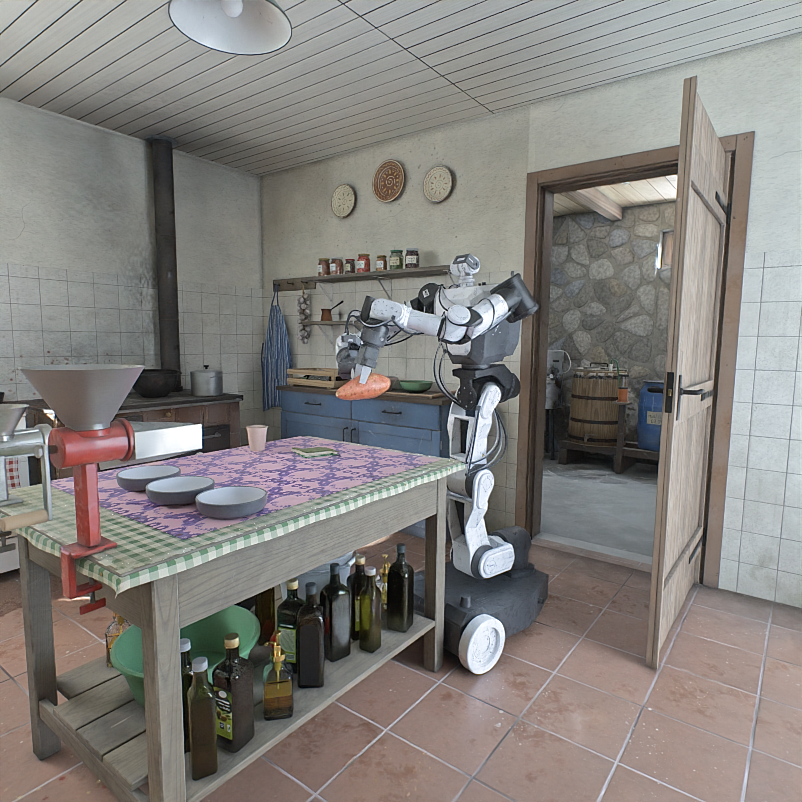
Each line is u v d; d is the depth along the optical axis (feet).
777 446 8.103
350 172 12.579
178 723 3.710
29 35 7.819
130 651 5.167
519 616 7.086
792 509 8.059
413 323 6.031
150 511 4.413
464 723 5.585
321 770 4.957
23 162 10.171
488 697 5.996
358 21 7.390
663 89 8.603
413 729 5.491
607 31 7.573
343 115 10.494
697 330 7.291
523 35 7.698
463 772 4.950
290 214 13.881
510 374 7.331
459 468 6.357
